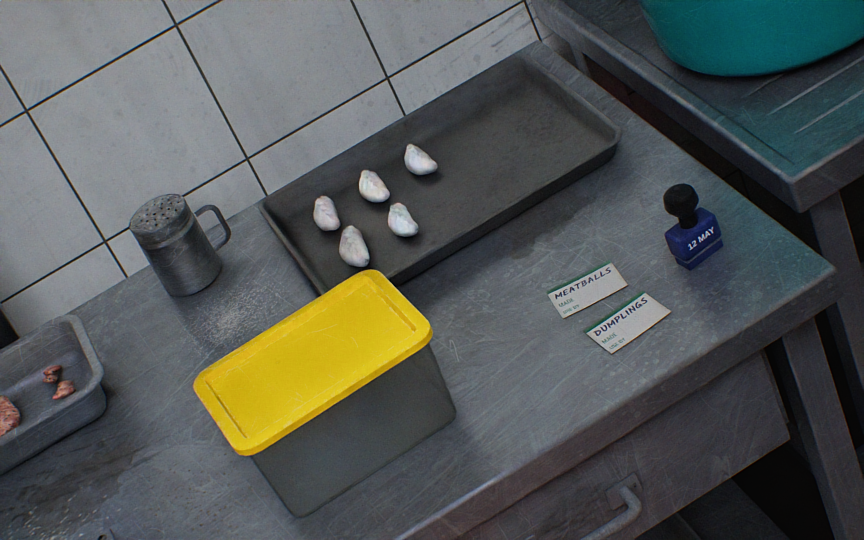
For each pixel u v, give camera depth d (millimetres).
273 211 1973
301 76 2104
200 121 2079
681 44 1822
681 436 1599
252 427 1527
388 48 2132
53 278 2094
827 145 1677
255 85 2086
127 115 2039
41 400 1882
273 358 1595
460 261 1792
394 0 2107
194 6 2012
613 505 1599
